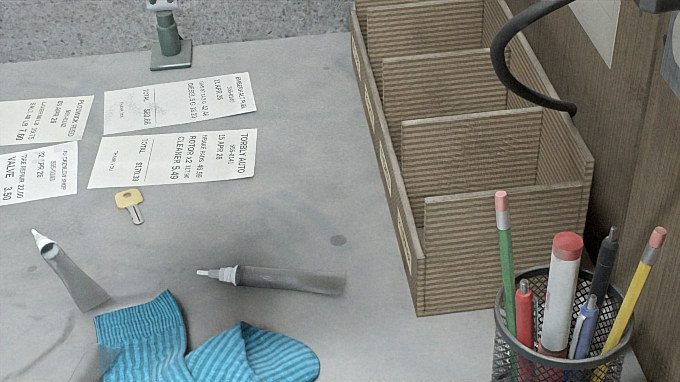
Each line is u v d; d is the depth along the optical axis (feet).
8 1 3.694
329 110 2.983
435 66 2.531
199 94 3.093
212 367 2.053
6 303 2.355
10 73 3.263
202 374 2.050
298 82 3.126
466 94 2.600
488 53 2.526
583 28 2.394
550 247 2.155
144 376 2.121
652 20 1.958
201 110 3.016
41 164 2.820
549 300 1.846
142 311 2.285
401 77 2.540
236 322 2.265
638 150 2.112
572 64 2.529
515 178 2.412
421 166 2.350
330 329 2.233
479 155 2.351
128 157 2.828
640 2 1.328
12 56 3.840
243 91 3.096
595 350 1.996
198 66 3.240
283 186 2.682
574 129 2.102
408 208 2.269
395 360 2.147
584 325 1.656
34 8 3.719
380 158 2.655
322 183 2.684
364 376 2.114
